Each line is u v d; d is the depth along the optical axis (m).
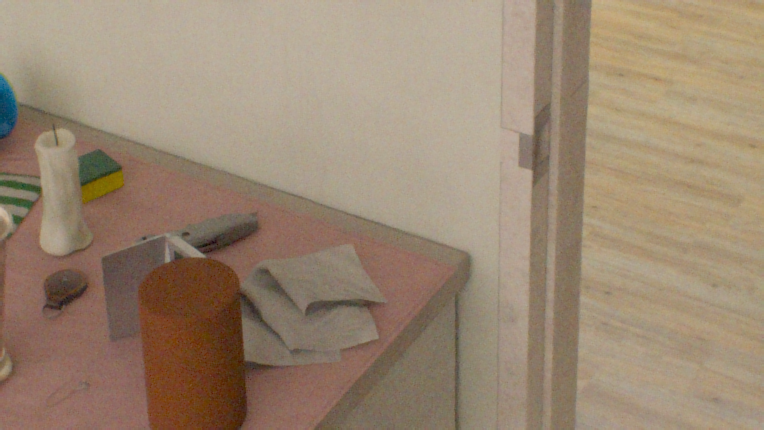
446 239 1.766
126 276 1.606
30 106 2.086
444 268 1.720
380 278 1.707
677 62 4.332
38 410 1.532
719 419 3.032
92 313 1.668
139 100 1.966
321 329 1.617
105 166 1.880
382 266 1.727
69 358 1.602
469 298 1.778
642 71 4.293
